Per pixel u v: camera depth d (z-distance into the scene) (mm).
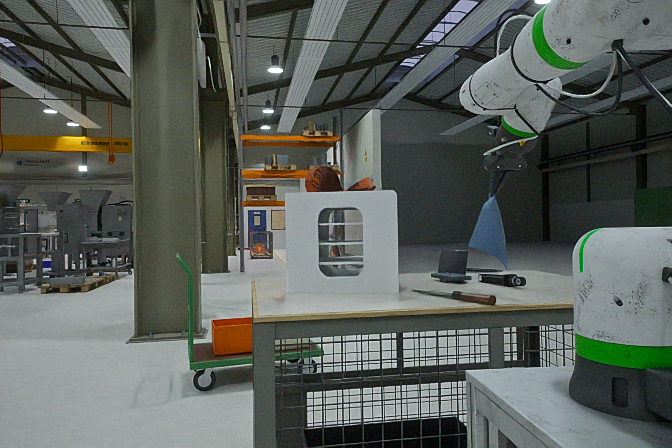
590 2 718
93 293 9129
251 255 17844
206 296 8441
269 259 17517
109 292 9224
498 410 751
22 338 5476
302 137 13067
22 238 9372
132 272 13300
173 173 5416
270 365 1163
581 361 724
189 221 5441
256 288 1680
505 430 729
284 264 15126
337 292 1539
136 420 3073
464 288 1599
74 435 2880
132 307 7424
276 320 1164
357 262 1538
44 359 4569
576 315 735
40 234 10164
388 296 1445
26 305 7855
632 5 706
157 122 5391
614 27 725
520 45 900
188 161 5444
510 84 1012
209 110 12792
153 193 5378
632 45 762
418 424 1859
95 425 3014
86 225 11491
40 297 8744
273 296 1482
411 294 1479
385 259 1521
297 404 2000
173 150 5418
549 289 1552
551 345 4762
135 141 5263
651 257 665
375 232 1525
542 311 1290
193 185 5451
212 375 3592
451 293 1383
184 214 5432
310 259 1549
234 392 3540
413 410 3147
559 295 1424
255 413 1156
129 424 3014
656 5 710
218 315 6611
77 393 3605
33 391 3679
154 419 3080
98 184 26531
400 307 1252
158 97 5396
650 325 659
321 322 1190
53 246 12027
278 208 25585
